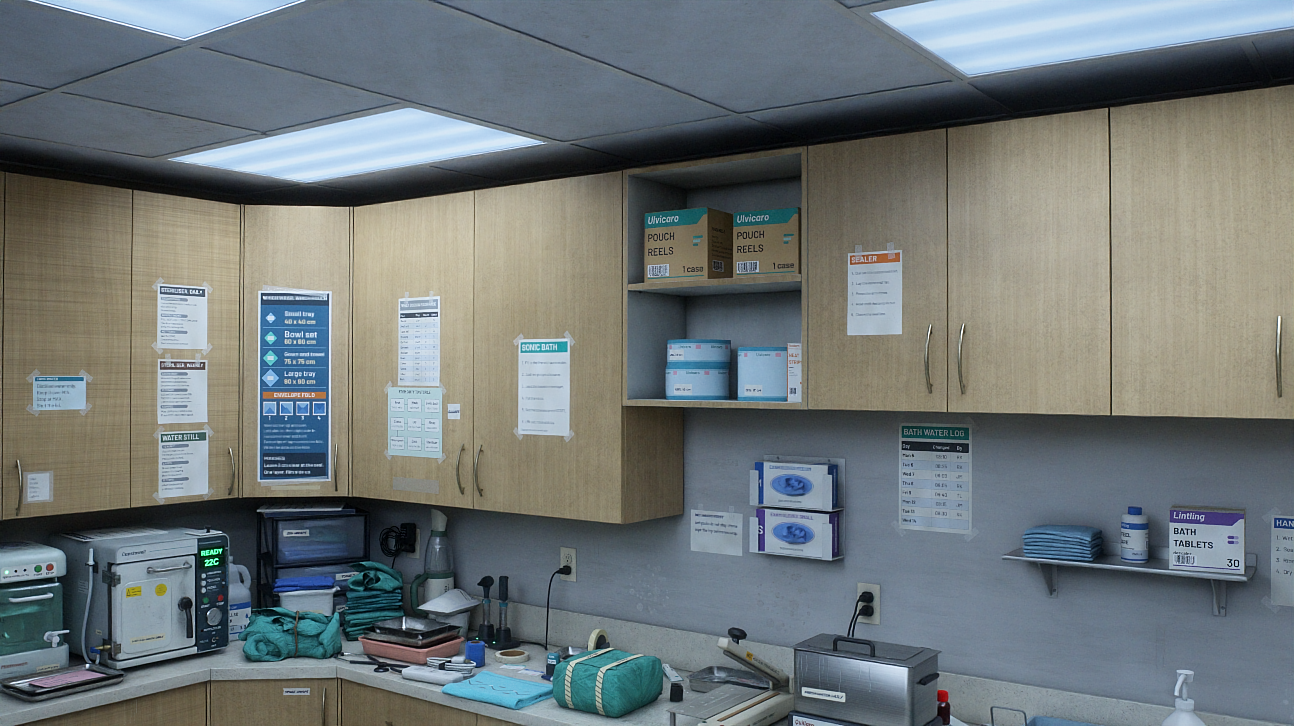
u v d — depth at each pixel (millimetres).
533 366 3452
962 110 2876
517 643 3775
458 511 4106
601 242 3298
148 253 3623
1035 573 2865
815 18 2147
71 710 3102
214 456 3820
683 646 3486
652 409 3374
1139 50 2317
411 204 3788
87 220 3454
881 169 2775
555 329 3401
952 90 2675
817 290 2877
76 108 2848
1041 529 2712
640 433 3323
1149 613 2699
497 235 3548
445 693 3225
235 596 3834
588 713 3035
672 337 3429
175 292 3701
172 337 3692
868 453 3145
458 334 3648
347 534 4087
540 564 3866
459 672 3373
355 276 3957
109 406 3513
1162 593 2681
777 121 3017
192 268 3753
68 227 3405
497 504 3538
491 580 3839
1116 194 2442
